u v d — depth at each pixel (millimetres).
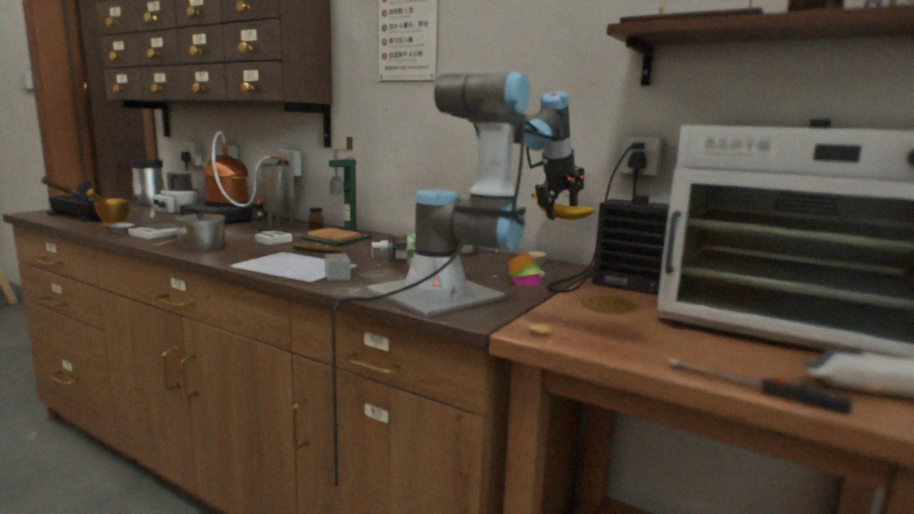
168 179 2109
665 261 987
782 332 938
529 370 1002
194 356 1518
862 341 881
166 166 2431
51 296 1925
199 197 2172
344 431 1255
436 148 1682
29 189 3171
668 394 830
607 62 1375
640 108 1354
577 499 1643
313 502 1361
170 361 1593
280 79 1672
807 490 1310
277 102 1843
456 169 1658
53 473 1861
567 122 1212
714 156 961
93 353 1837
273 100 1707
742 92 1235
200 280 1444
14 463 1907
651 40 1228
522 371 1010
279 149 2040
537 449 1036
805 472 1306
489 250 1632
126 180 3270
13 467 1885
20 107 3049
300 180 2012
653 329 1030
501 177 1051
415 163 1733
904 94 1091
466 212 1071
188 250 1515
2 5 2950
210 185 1929
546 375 1004
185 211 1940
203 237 1511
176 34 1881
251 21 1684
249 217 1967
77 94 3009
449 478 1115
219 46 1779
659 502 1510
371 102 1780
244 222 1949
